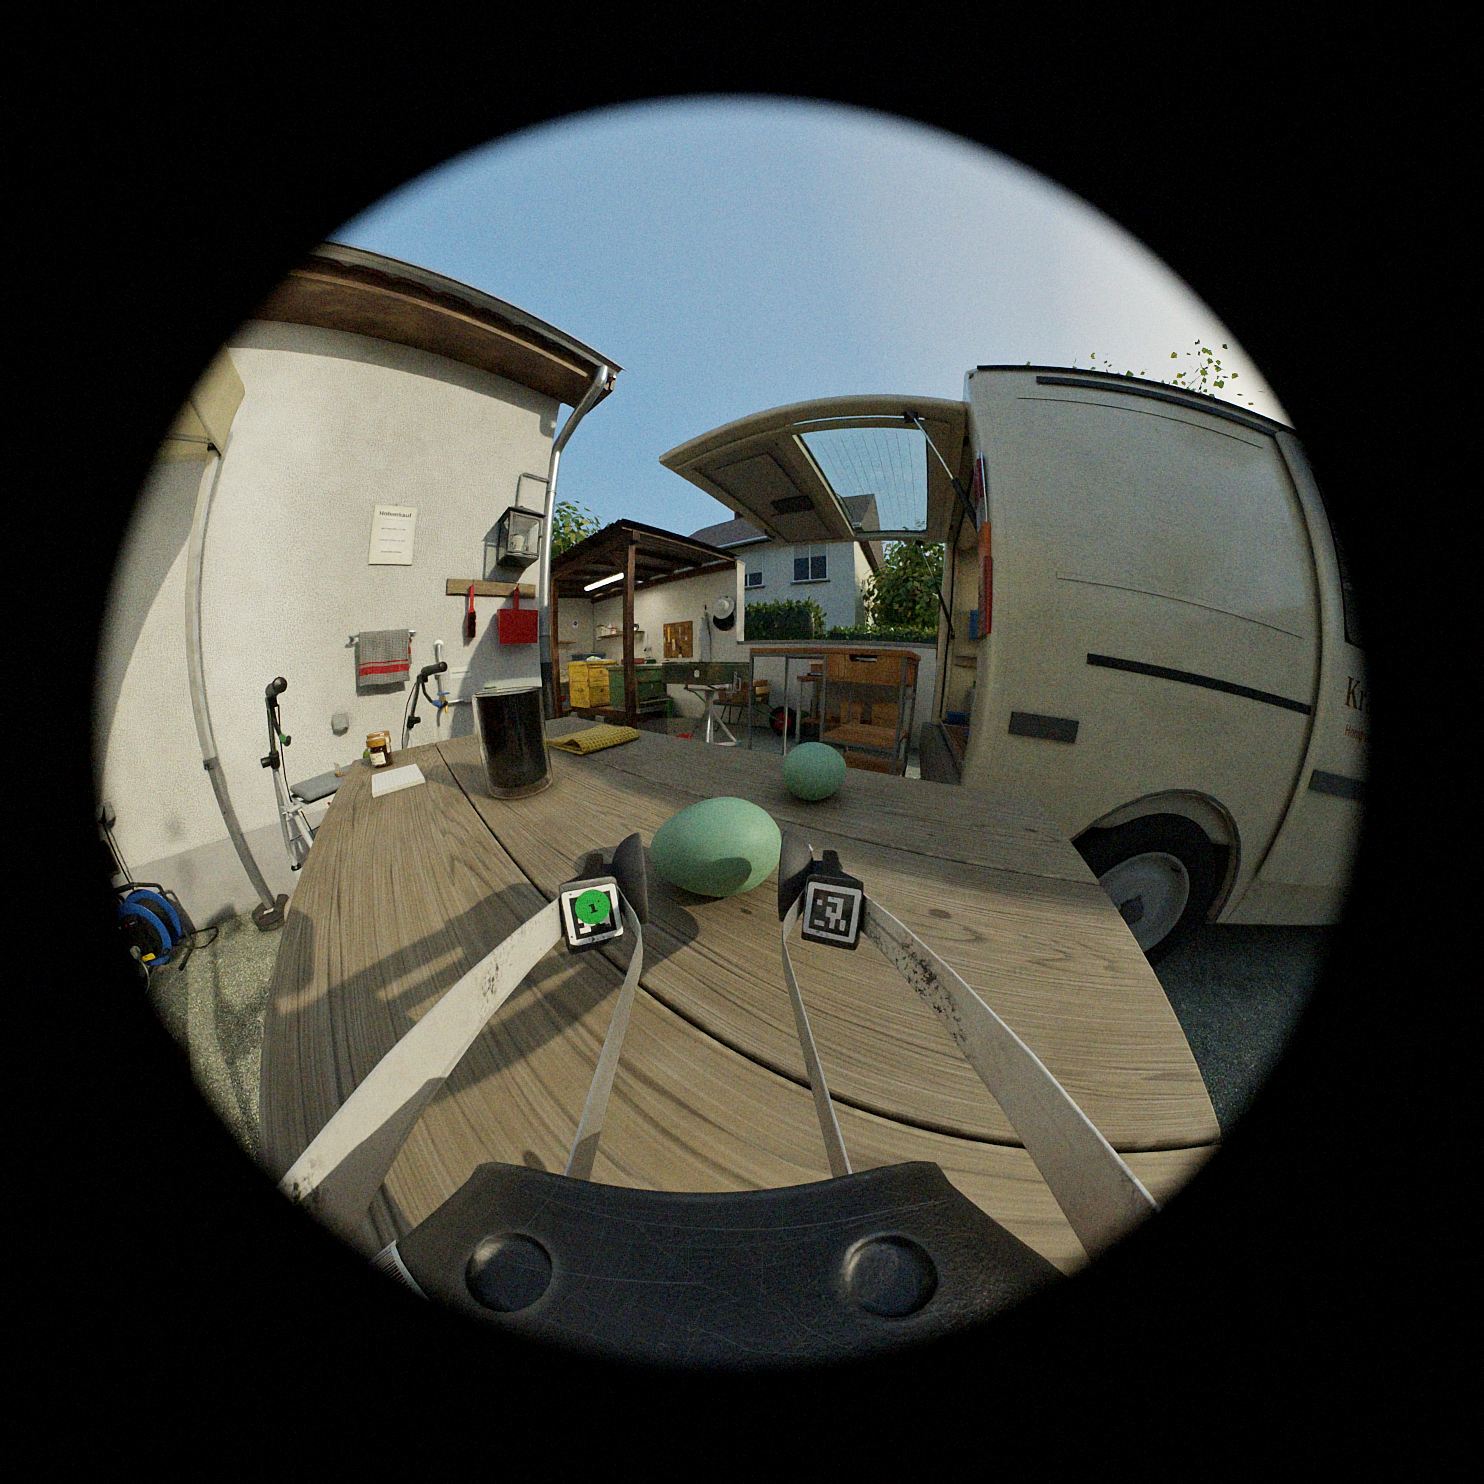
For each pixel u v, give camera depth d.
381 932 0.093
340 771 0.531
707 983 0.113
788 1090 0.065
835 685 3.587
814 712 3.382
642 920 0.105
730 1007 0.101
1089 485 0.302
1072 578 0.386
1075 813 0.463
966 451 0.716
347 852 0.139
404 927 0.103
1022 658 0.492
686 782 0.351
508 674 1.495
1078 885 0.128
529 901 0.150
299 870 0.430
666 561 3.711
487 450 1.020
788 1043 0.084
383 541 0.767
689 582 4.462
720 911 0.159
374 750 0.316
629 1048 0.079
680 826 0.160
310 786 0.432
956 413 0.537
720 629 4.260
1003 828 0.219
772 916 0.155
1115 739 0.386
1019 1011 0.071
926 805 0.280
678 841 0.155
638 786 0.336
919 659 1.689
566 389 1.127
